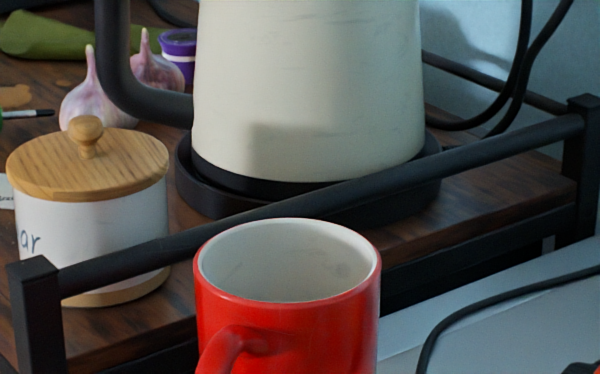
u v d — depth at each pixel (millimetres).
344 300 504
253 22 736
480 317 712
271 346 506
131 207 666
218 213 778
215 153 781
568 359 671
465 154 764
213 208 780
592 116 816
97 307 684
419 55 791
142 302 692
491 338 691
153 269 653
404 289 770
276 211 691
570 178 841
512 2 924
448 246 782
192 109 803
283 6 726
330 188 715
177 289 705
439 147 833
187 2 1237
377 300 528
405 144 781
